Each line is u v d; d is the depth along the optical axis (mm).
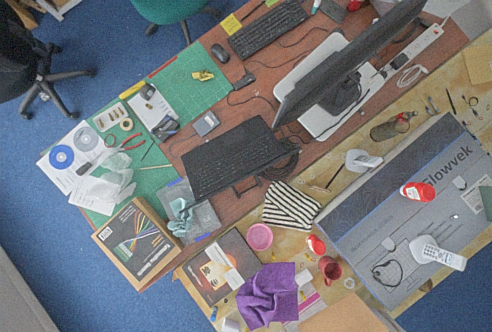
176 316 1962
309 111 1176
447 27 1321
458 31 1320
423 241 1114
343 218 1138
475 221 1138
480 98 1309
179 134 1285
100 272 1980
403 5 707
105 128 1280
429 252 1076
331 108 1164
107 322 1958
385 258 1128
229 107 1293
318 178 1282
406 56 1239
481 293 1978
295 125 1289
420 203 1142
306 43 1314
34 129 2045
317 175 1282
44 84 1920
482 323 1965
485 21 1425
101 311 1963
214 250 1211
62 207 2009
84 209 1258
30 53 1507
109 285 1975
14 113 2052
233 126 1288
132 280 1162
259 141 1160
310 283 1251
